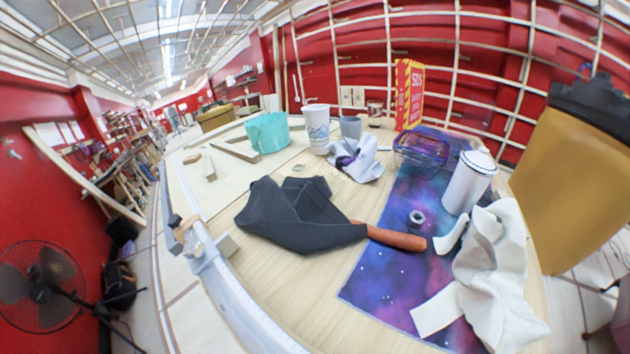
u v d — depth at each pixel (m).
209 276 0.169
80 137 0.707
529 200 0.406
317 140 0.471
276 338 0.106
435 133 0.554
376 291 0.166
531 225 0.364
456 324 0.091
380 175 0.378
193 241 0.180
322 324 0.142
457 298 0.113
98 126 1.062
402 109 0.518
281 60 3.047
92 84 0.991
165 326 0.440
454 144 0.457
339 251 0.233
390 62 1.633
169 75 4.373
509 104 0.821
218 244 0.213
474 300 0.087
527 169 0.449
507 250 0.098
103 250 0.641
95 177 0.810
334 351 0.110
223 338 0.472
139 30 1.012
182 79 4.913
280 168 0.472
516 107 0.747
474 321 0.069
